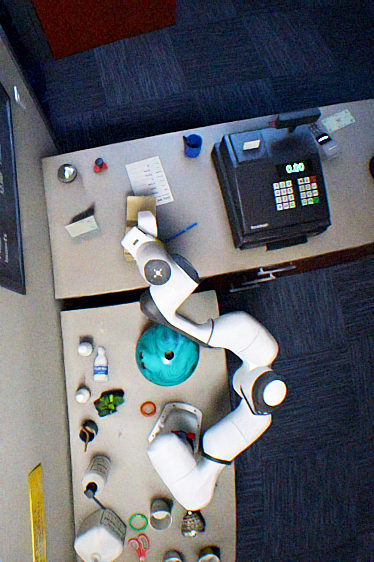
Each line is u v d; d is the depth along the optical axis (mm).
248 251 1278
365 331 1677
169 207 1435
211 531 1031
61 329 1542
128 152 1561
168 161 1491
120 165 1556
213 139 1451
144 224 1112
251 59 2437
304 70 2266
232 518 1022
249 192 1184
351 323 1727
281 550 1432
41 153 1771
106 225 1500
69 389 1394
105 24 2676
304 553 1369
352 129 1240
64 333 1471
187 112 2495
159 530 1000
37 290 1275
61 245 1537
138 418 1273
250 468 1691
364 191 1161
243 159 1186
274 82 2327
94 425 1291
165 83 2617
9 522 714
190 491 834
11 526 719
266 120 1391
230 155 1219
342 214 1176
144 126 2574
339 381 1655
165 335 1154
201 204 1394
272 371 851
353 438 1509
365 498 1345
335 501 1418
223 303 2058
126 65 2770
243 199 1191
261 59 2409
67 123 2783
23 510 803
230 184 1269
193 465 871
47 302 1383
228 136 1239
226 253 1306
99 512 1166
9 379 884
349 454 1486
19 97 1486
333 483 1465
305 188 1120
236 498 1656
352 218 1156
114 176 1551
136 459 1223
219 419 1171
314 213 1108
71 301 1872
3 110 1234
